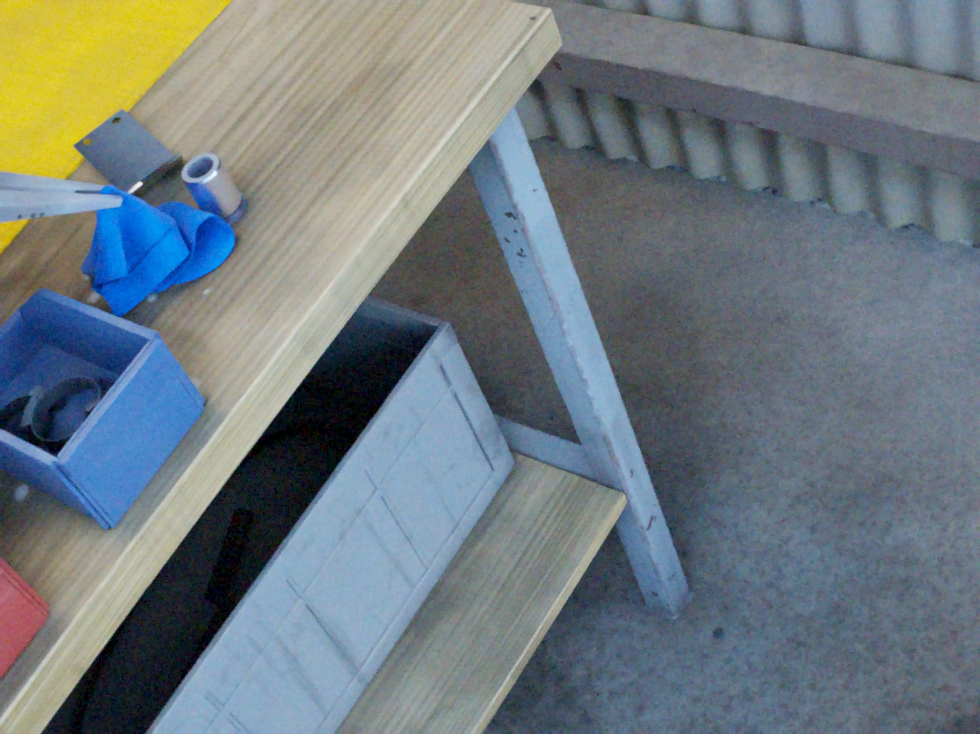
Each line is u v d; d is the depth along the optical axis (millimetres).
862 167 1936
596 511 1489
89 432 835
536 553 1479
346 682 1406
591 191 2178
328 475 1609
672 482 1824
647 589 1670
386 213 988
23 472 908
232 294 983
